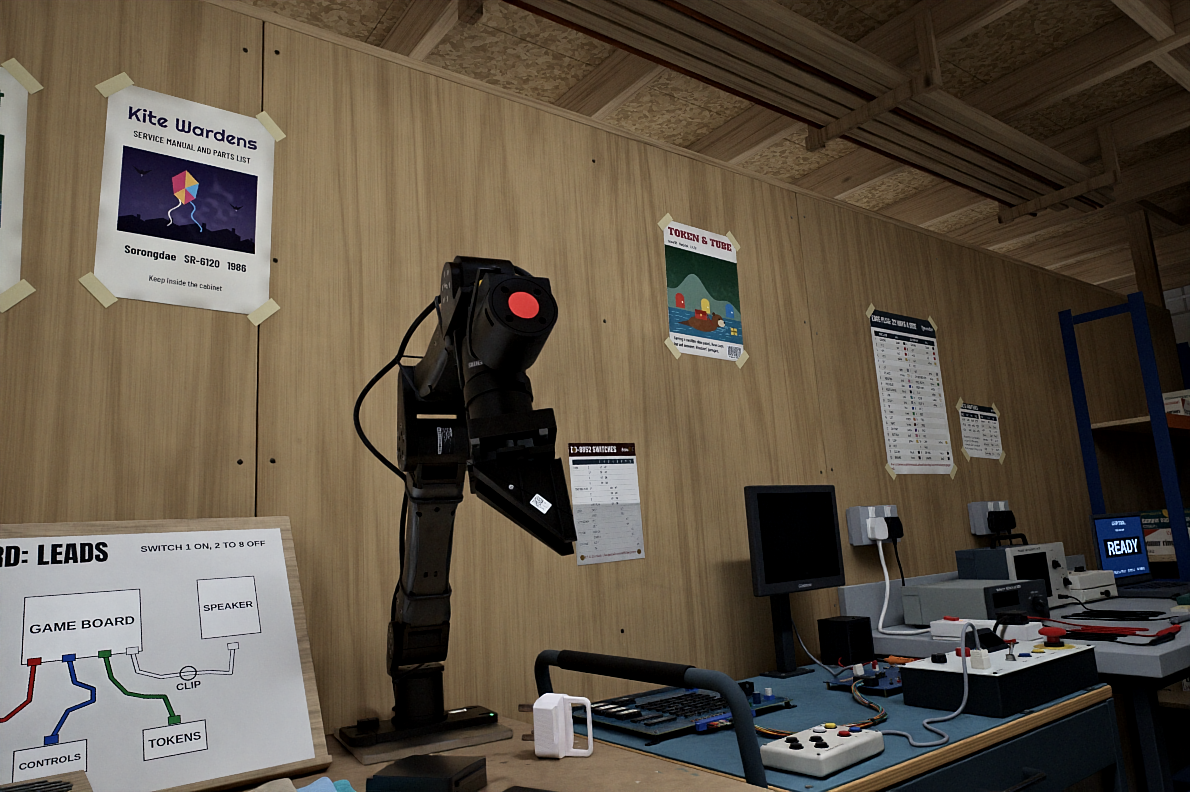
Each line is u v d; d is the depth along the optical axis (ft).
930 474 6.696
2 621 2.658
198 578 3.079
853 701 4.068
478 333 2.174
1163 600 6.461
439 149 4.371
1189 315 15.258
